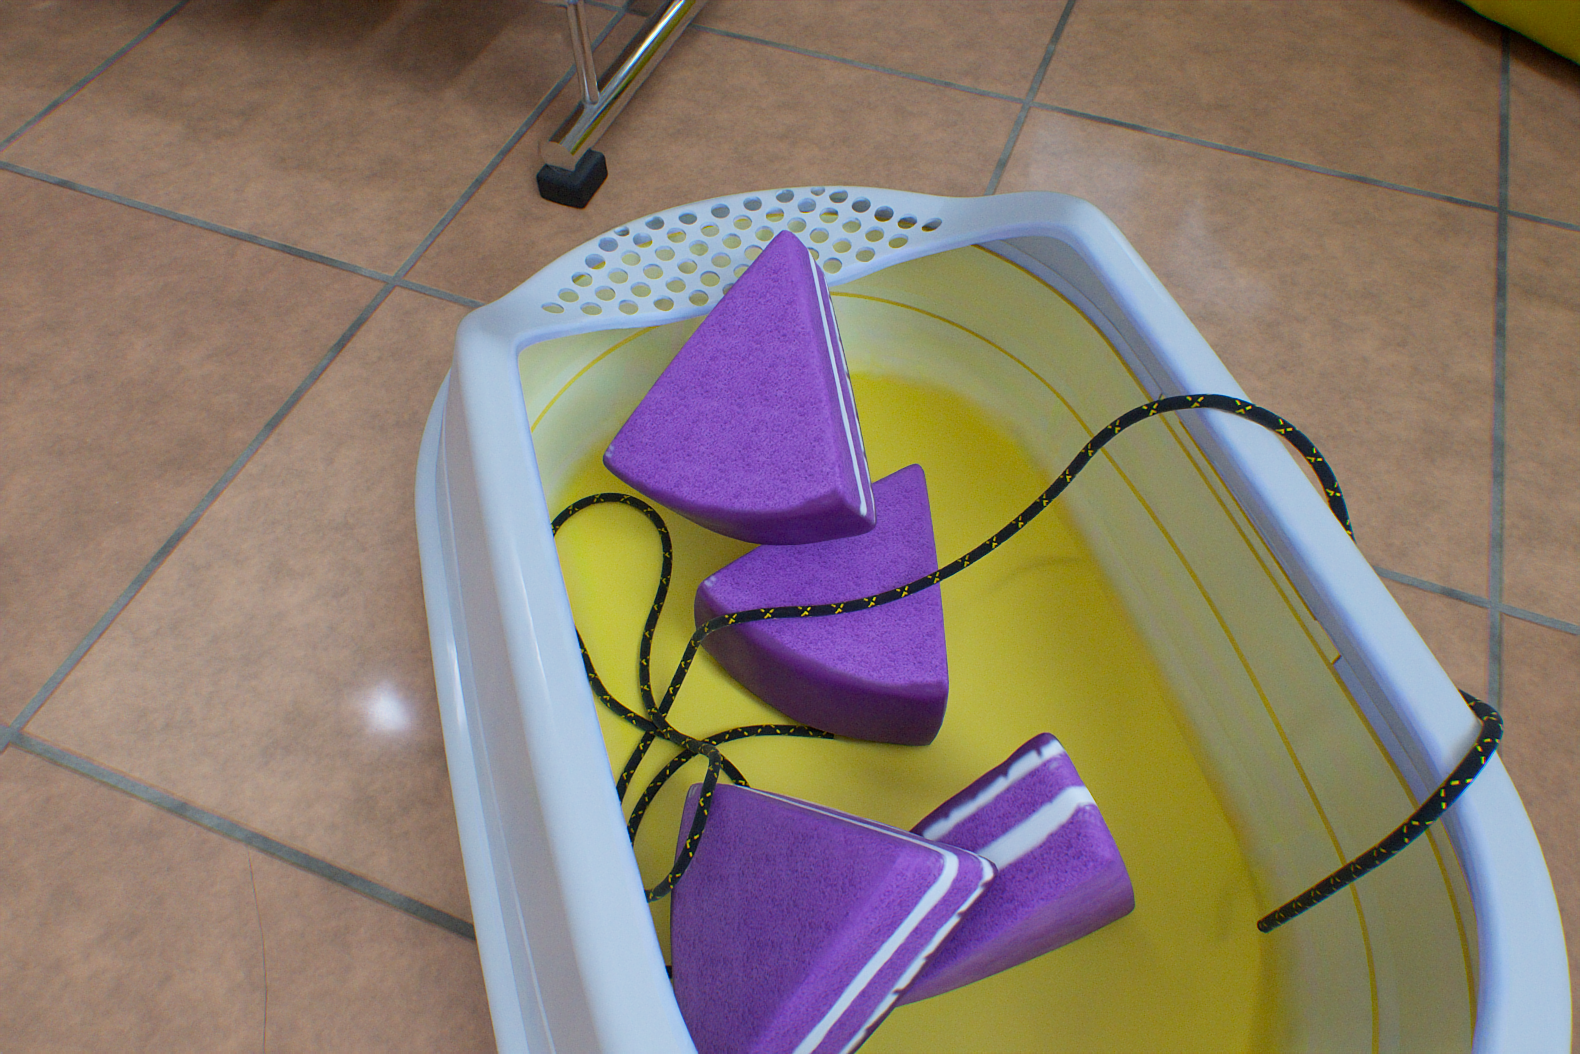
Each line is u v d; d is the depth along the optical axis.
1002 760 0.501
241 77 0.799
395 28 0.836
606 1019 0.275
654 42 0.757
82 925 0.458
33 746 0.503
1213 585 0.495
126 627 0.539
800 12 0.853
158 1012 0.440
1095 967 0.450
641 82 0.751
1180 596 0.514
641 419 0.483
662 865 0.472
